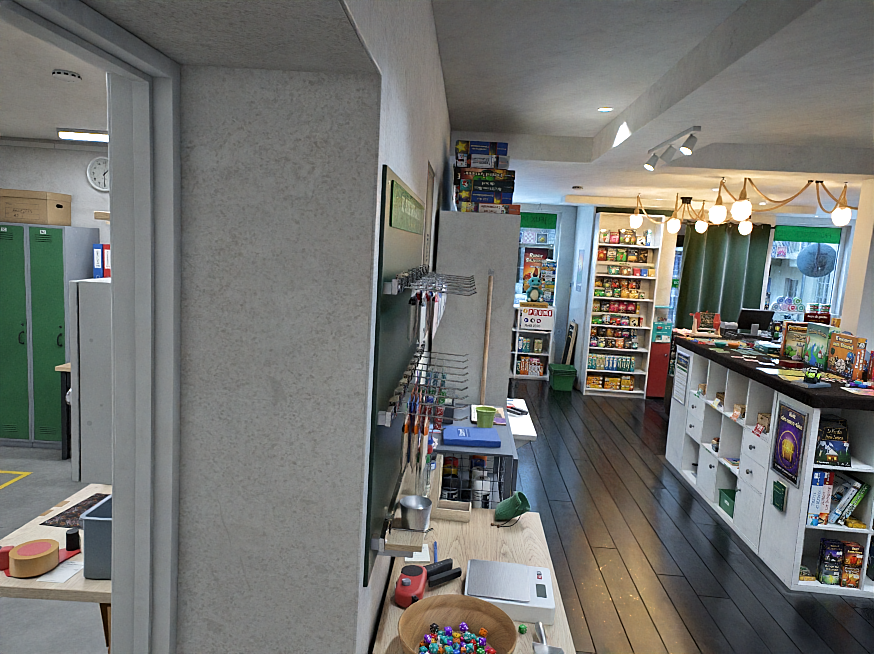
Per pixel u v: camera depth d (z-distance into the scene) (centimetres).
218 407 117.7
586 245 856.5
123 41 92.5
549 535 410.0
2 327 504.9
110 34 89.3
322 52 97.4
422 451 127.4
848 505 358.8
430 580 170.0
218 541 121.1
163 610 120.1
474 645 146.0
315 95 109.6
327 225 112.4
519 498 220.9
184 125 111.3
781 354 487.1
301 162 111.2
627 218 820.6
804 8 160.0
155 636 120.8
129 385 114.7
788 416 373.6
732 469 444.4
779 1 173.6
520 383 872.6
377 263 116.8
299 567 121.1
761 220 814.4
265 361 116.1
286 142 110.8
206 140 111.5
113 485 117.9
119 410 115.4
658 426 693.1
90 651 276.5
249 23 86.5
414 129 177.4
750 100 245.6
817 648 310.4
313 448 117.9
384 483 144.4
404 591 161.9
